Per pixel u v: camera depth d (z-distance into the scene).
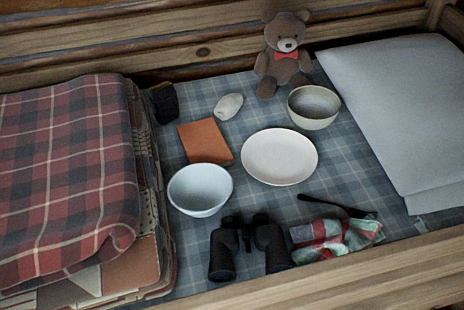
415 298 0.773
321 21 1.271
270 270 0.723
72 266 0.635
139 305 0.704
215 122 1.018
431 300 0.806
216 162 0.919
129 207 0.695
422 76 0.981
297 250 0.752
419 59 1.032
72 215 0.680
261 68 1.061
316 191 0.877
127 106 0.910
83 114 0.869
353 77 1.020
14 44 0.994
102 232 0.640
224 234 0.754
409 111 0.890
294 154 0.948
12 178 0.751
